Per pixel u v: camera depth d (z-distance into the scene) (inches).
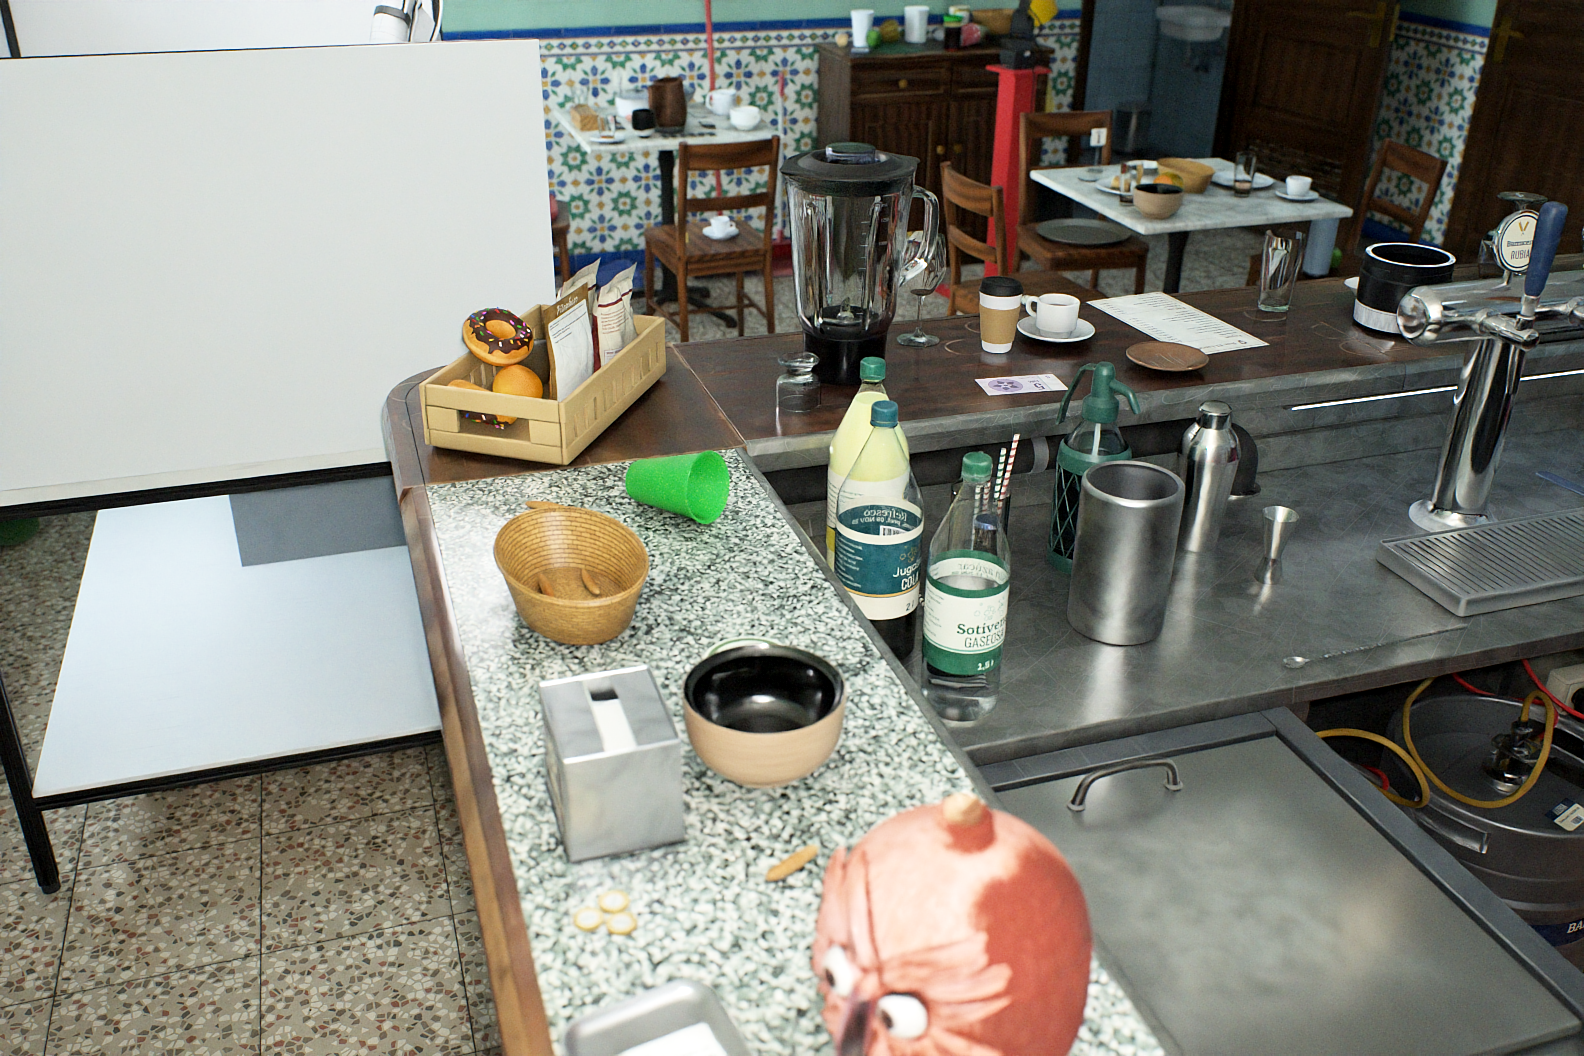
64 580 143.24
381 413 93.75
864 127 224.52
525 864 44.01
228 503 139.04
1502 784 91.72
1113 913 54.76
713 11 224.78
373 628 118.51
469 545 62.63
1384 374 83.53
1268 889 56.05
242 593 123.48
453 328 92.71
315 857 106.37
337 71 83.76
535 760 48.75
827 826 45.76
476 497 66.91
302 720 106.69
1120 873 56.81
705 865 44.04
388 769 116.03
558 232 197.55
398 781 114.63
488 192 89.55
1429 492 86.07
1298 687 67.29
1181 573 76.78
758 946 40.96
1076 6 243.17
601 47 221.93
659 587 59.47
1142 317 90.86
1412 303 74.82
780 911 42.26
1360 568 77.46
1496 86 217.75
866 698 52.28
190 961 96.80
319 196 86.54
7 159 80.50
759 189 240.10
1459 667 70.23
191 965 96.48
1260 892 55.89
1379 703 102.12
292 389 91.24
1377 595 74.84
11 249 82.60
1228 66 262.38
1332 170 242.85
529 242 91.76
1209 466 76.02
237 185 84.84
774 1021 38.46
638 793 43.60
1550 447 92.25
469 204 89.52
